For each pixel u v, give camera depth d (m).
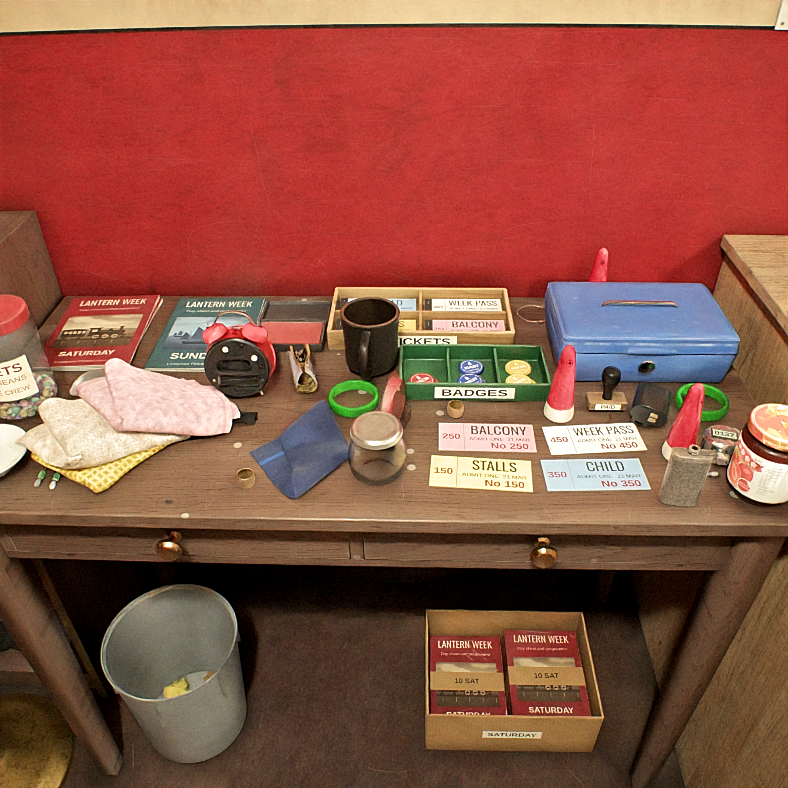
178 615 1.390
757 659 1.030
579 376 1.018
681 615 1.335
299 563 0.933
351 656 1.524
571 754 1.347
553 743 1.332
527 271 1.198
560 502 0.838
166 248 1.193
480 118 1.048
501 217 1.141
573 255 1.177
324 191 1.124
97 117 1.063
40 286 1.176
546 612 1.455
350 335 0.993
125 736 1.384
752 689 1.043
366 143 1.076
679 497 0.822
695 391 0.833
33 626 1.020
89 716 1.200
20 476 0.883
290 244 1.182
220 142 1.081
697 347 0.978
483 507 0.833
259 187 1.123
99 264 1.215
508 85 1.018
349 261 1.197
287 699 1.446
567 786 1.300
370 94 1.032
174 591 1.354
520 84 1.016
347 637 1.561
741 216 1.125
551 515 0.821
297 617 1.604
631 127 1.047
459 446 0.918
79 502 0.846
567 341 0.980
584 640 1.417
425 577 1.667
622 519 0.815
